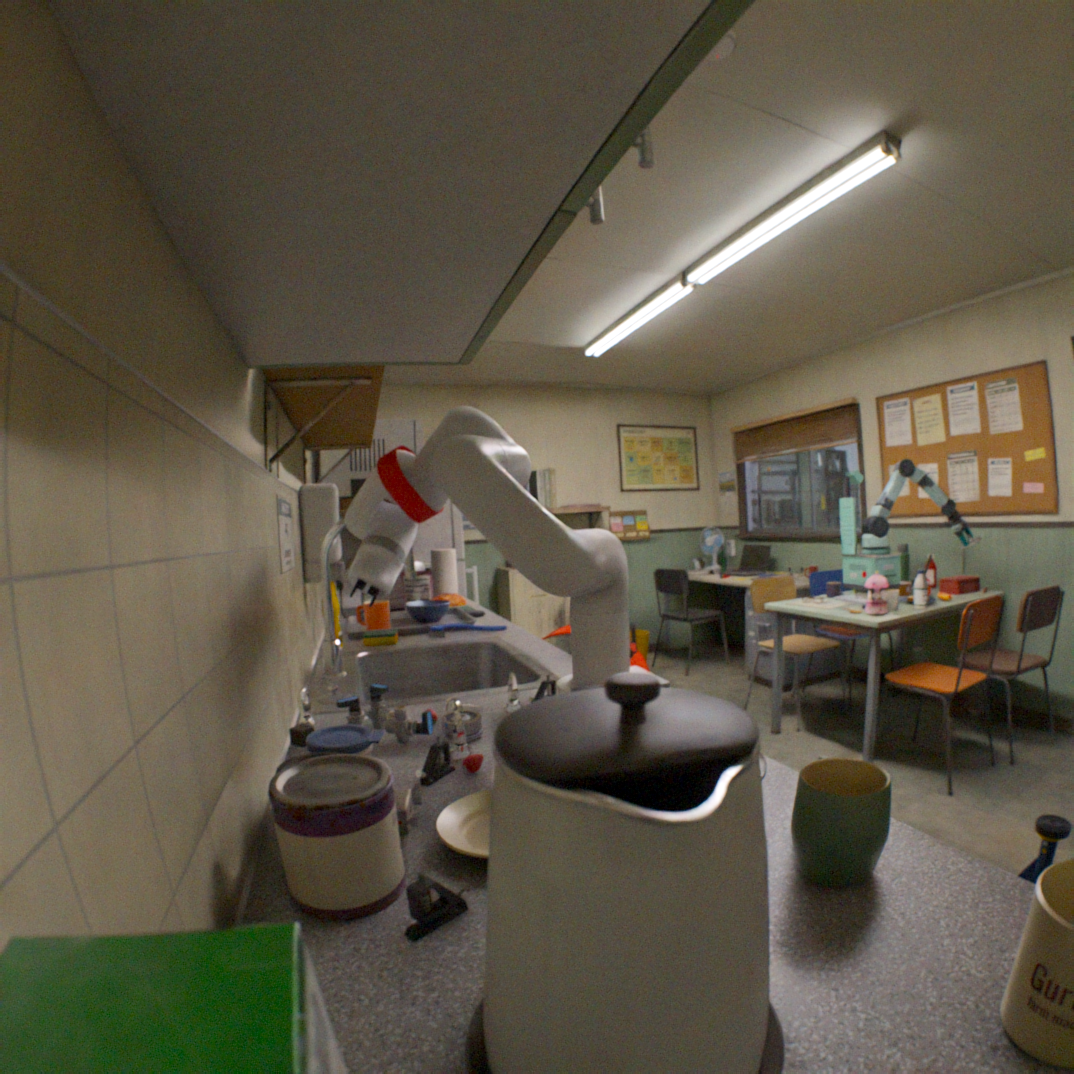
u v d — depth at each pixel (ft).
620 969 0.586
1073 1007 0.541
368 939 1.200
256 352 2.091
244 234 1.197
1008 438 8.176
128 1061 0.232
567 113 0.895
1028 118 3.571
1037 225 5.480
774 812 1.721
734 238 6.968
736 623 16.766
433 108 0.854
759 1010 0.665
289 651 3.057
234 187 0.994
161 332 1.140
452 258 1.499
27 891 0.437
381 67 0.729
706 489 17.261
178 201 0.991
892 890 1.194
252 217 1.129
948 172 4.839
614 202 6.265
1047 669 7.642
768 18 3.160
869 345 11.077
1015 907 0.983
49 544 0.622
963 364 8.901
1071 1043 0.529
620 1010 0.583
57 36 0.458
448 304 1.846
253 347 2.028
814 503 13.543
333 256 1.399
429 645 4.915
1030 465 7.810
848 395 11.889
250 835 1.559
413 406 14.290
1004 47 2.818
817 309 9.761
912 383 10.136
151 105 0.682
